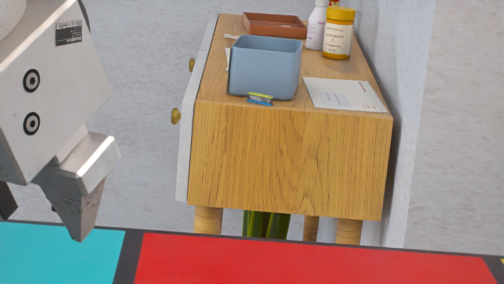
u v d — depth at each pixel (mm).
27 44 375
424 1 1544
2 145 375
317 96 1745
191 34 2779
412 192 1519
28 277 1068
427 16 1506
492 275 1180
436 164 1508
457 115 1490
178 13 2765
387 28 1930
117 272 1099
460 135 1497
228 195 1681
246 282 1103
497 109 1487
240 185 1676
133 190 2887
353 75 1942
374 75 2062
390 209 1696
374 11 2156
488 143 1499
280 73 1684
